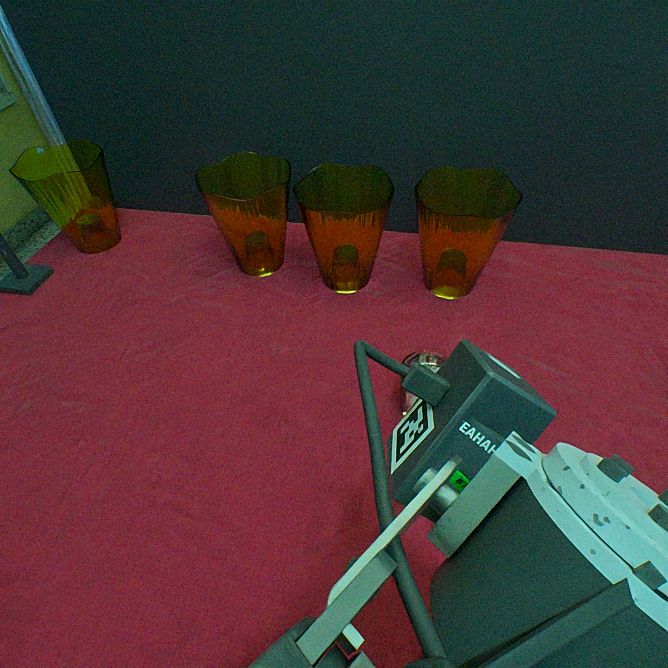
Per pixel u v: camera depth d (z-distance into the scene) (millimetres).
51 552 399
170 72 624
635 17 477
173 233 760
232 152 695
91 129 717
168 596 371
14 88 1930
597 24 489
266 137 665
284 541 398
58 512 424
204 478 444
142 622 358
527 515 99
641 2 468
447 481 125
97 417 500
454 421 163
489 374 158
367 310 607
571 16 488
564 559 88
